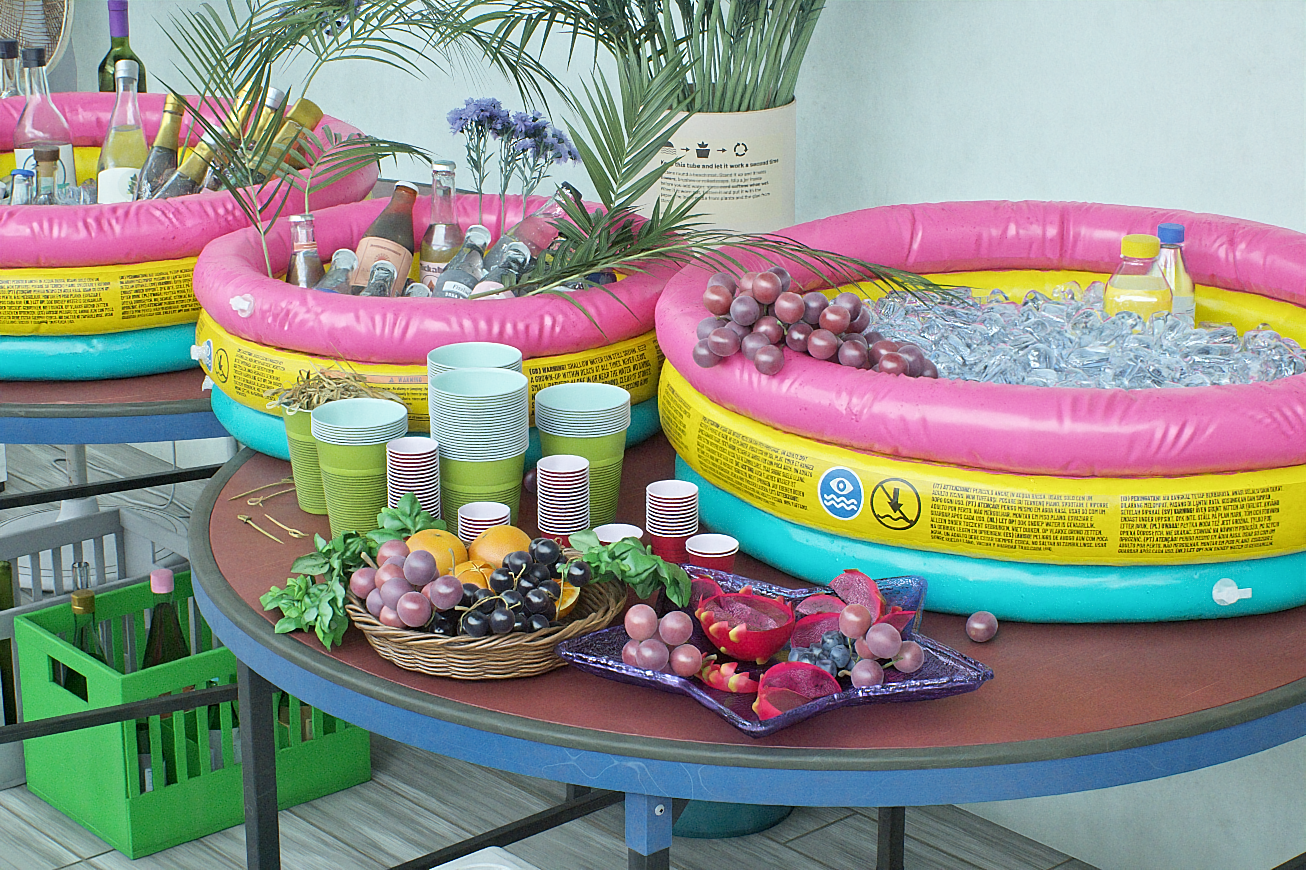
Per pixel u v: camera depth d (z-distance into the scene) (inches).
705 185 138.73
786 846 148.48
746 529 106.29
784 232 122.60
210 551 108.40
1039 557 99.02
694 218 139.35
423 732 94.34
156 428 127.40
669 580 97.64
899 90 145.21
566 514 104.20
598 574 97.13
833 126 149.48
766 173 139.47
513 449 104.93
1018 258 126.32
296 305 115.07
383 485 107.59
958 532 99.32
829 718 92.76
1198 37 129.79
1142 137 133.57
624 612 102.13
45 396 128.51
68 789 150.76
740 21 134.80
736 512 106.90
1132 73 133.22
